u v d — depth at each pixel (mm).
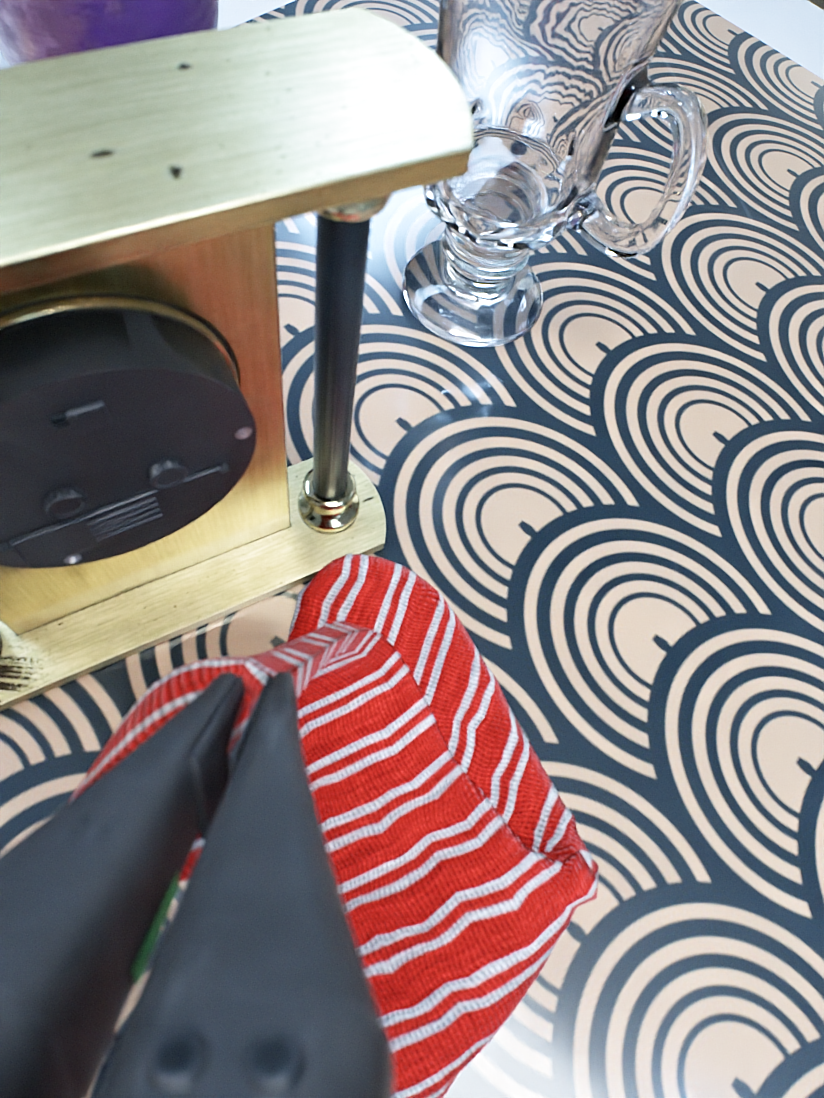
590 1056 196
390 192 113
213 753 110
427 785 201
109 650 219
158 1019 59
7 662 214
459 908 185
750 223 358
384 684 208
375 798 202
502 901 185
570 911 191
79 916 72
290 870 76
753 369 315
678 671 249
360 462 267
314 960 65
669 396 301
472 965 178
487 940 180
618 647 250
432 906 187
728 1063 199
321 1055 56
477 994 176
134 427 137
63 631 220
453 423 280
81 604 221
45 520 148
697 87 405
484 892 186
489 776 217
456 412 283
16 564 153
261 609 238
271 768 97
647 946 210
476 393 288
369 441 272
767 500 285
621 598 258
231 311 145
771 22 457
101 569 209
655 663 249
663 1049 199
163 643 229
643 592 260
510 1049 194
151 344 128
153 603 228
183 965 64
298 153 107
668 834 225
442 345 296
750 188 371
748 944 214
